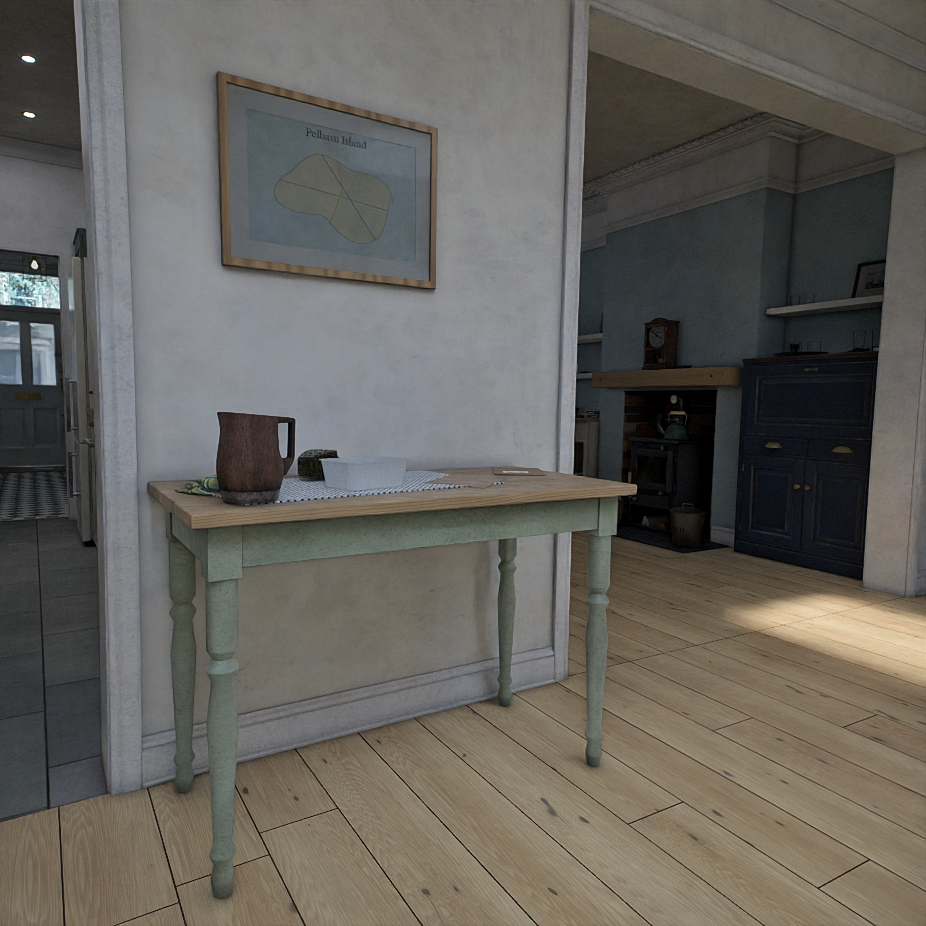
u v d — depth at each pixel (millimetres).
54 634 2928
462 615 2281
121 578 1726
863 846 1616
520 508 1698
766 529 4563
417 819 1669
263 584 1929
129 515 1721
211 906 1388
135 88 1674
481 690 2324
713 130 4705
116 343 1676
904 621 3294
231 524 1302
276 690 1975
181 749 1758
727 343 4906
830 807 1763
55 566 4077
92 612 3225
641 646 2870
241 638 1911
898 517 3721
